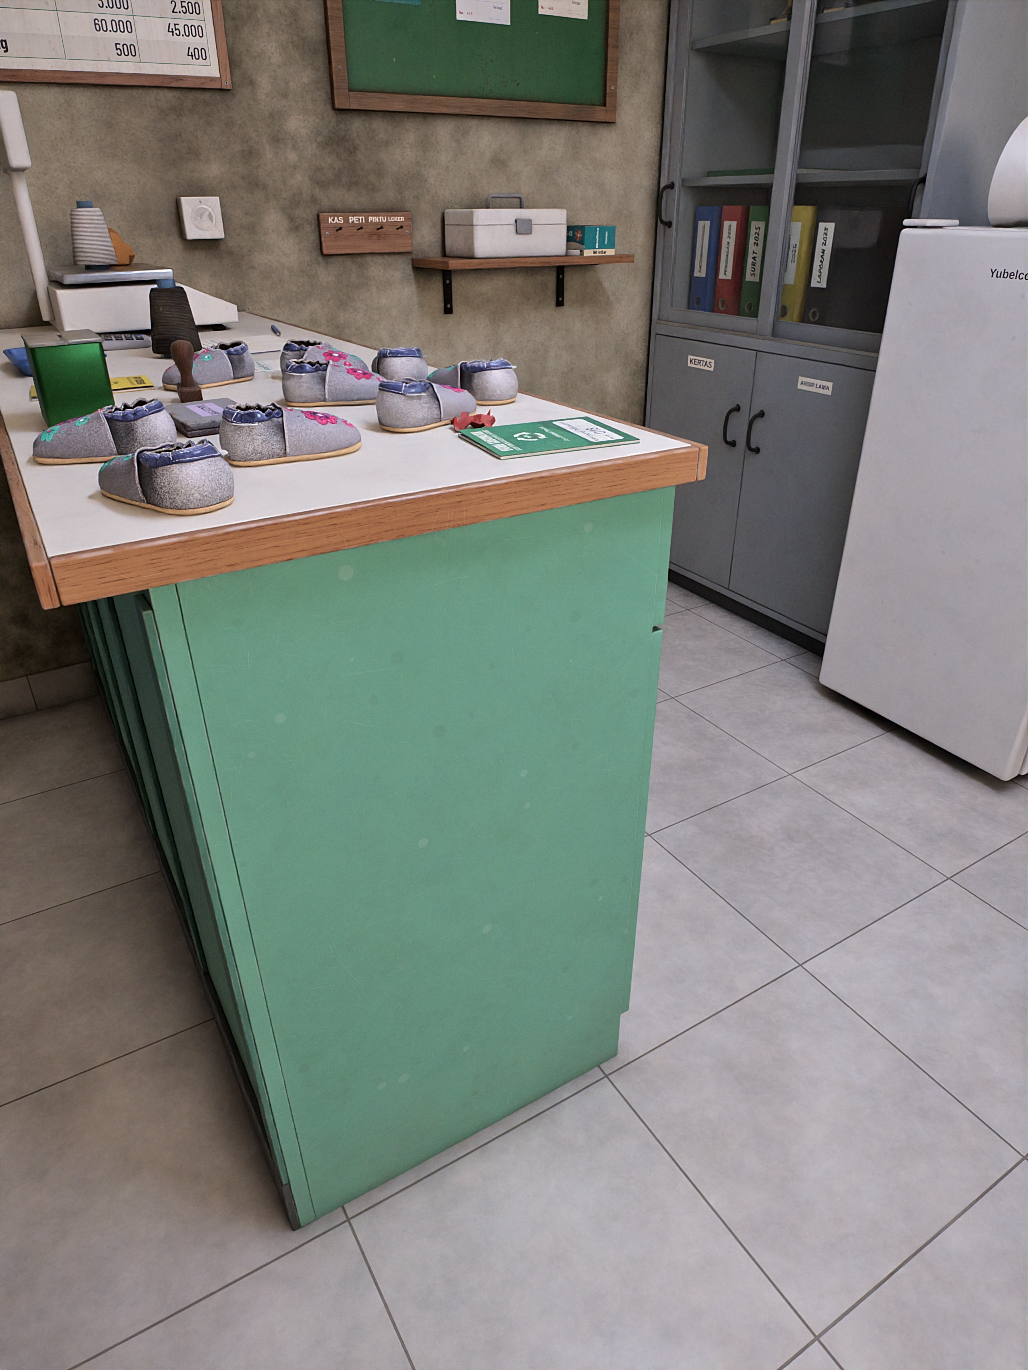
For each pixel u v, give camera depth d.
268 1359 0.920
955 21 1.630
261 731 0.727
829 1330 0.940
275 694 0.719
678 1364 0.914
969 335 1.606
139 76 1.715
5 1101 1.196
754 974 1.397
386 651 0.759
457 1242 1.031
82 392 0.894
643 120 2.339
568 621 0.855
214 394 1.073
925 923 1.491
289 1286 0.986
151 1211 1.062
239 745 0.722
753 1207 1.064
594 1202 1.073
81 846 1.689
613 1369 0.911
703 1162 1.118
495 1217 1.057
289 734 0.743
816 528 2.268
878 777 1.878
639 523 0.850
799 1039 1.285
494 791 0.901
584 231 2.186
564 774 0.946
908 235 1.656
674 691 2.220
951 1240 1.023
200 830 0.736
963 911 1.516
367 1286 0.987
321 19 1.849
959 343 1.627
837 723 2.077
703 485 2.598
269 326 1.724
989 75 1.712
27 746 2.009
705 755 1.960
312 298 2.091
